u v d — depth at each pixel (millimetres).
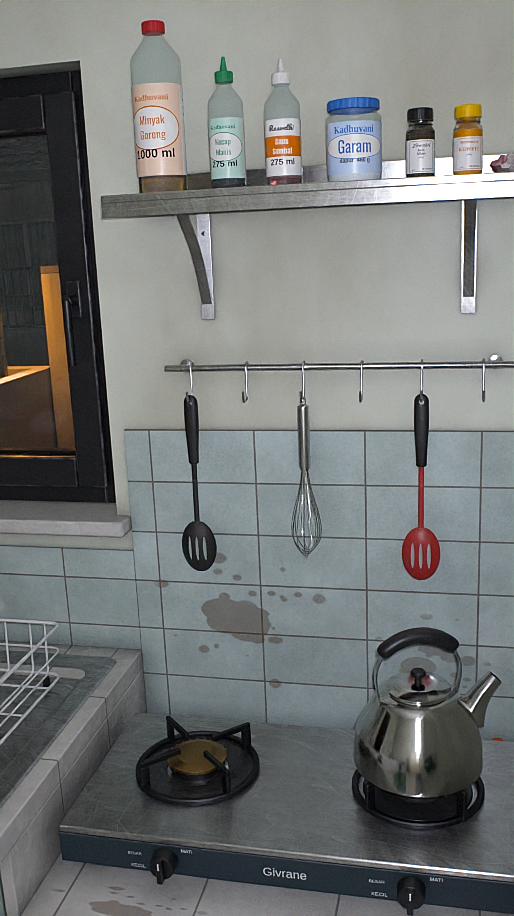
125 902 1272
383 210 1445
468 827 1273
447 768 1256
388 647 1293
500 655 1582
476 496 1521
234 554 1650
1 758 1394
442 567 1566
